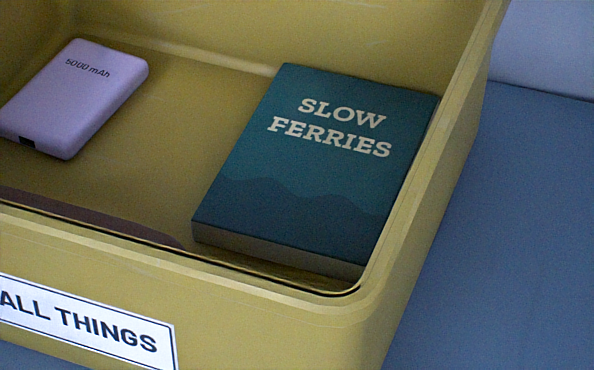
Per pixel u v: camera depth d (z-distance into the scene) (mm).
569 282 657
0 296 587
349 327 512
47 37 800
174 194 702
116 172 716
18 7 758
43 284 570
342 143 706
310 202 671
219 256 667
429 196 608
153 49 801
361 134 712
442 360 620
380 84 745
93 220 634
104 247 519
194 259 511
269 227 658
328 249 646
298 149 703
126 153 728
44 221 528
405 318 640
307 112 726
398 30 723
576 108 762
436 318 640
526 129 748
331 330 511
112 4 796
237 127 744
